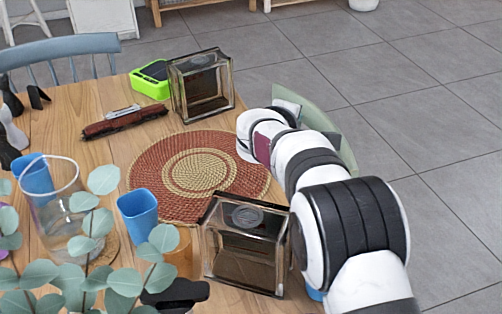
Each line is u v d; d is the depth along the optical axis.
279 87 1.187
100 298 0.779
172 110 1.202
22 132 1.079
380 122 2.414
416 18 3.387
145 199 0.850
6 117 1.028
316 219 0.285
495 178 2.076
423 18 3.385
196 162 1.035
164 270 0.372
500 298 1.612
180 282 0.563
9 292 0.375
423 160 2.178
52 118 1.183
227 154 1.053
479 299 1.611
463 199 1.980
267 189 0.972
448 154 2.208
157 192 0.963
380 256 0.277
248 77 2.785
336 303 0.279
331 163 0.343
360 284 0.270
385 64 2.877
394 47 3.047
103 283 0.367
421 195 2.002
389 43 3.092
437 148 2.244
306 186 0.309
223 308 0.760
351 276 0.273
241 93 2.650
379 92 2.634
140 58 2.990
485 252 1.764
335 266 0.279
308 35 3.203
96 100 1.244
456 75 2.762
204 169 1.015
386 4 3.592
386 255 0.278
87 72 2.863
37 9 2.924
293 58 2.956
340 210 0.284
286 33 3.233
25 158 0.915
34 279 0.349
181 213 0.916
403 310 0.264
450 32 3.202
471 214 1.913
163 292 0.542
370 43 3.096
